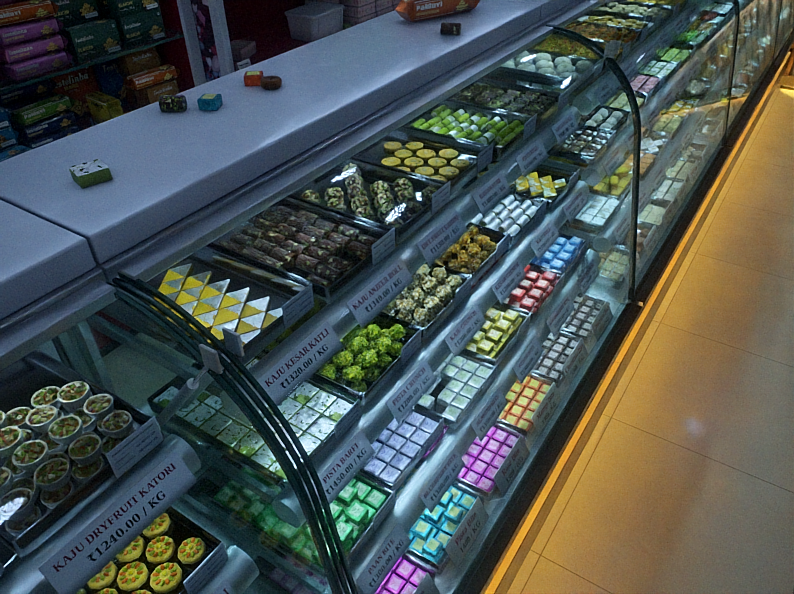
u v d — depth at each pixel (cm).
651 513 185.3
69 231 71.0
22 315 65.5
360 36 132.1
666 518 184.0
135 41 211.1
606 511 186.1
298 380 85.6
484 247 137.5
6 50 179.3
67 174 82.4
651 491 191.3
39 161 85.7
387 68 115.1
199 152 87.2
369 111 106.9
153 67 228.1
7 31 177.6
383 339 109.3
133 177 81.4
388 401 104.2
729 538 178.6
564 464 165.6
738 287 272.4
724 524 182.1
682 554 175.0
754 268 283.5
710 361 236.1
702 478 194.8
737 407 217.7
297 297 88.8
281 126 94.2
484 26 136.9
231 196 85.4
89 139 91.4
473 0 145.2
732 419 213.5
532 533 156.2
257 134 91.9
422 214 110.7
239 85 108.9
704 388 225.1
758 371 231.5
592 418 181.1
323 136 98.7
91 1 201.6
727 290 270.8
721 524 182.1
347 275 95.4
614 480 194.7
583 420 177.2
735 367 233.3
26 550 62.1
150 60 226.2
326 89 106.7
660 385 226.6
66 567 62.9
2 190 79.1
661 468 198.0
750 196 336.3
